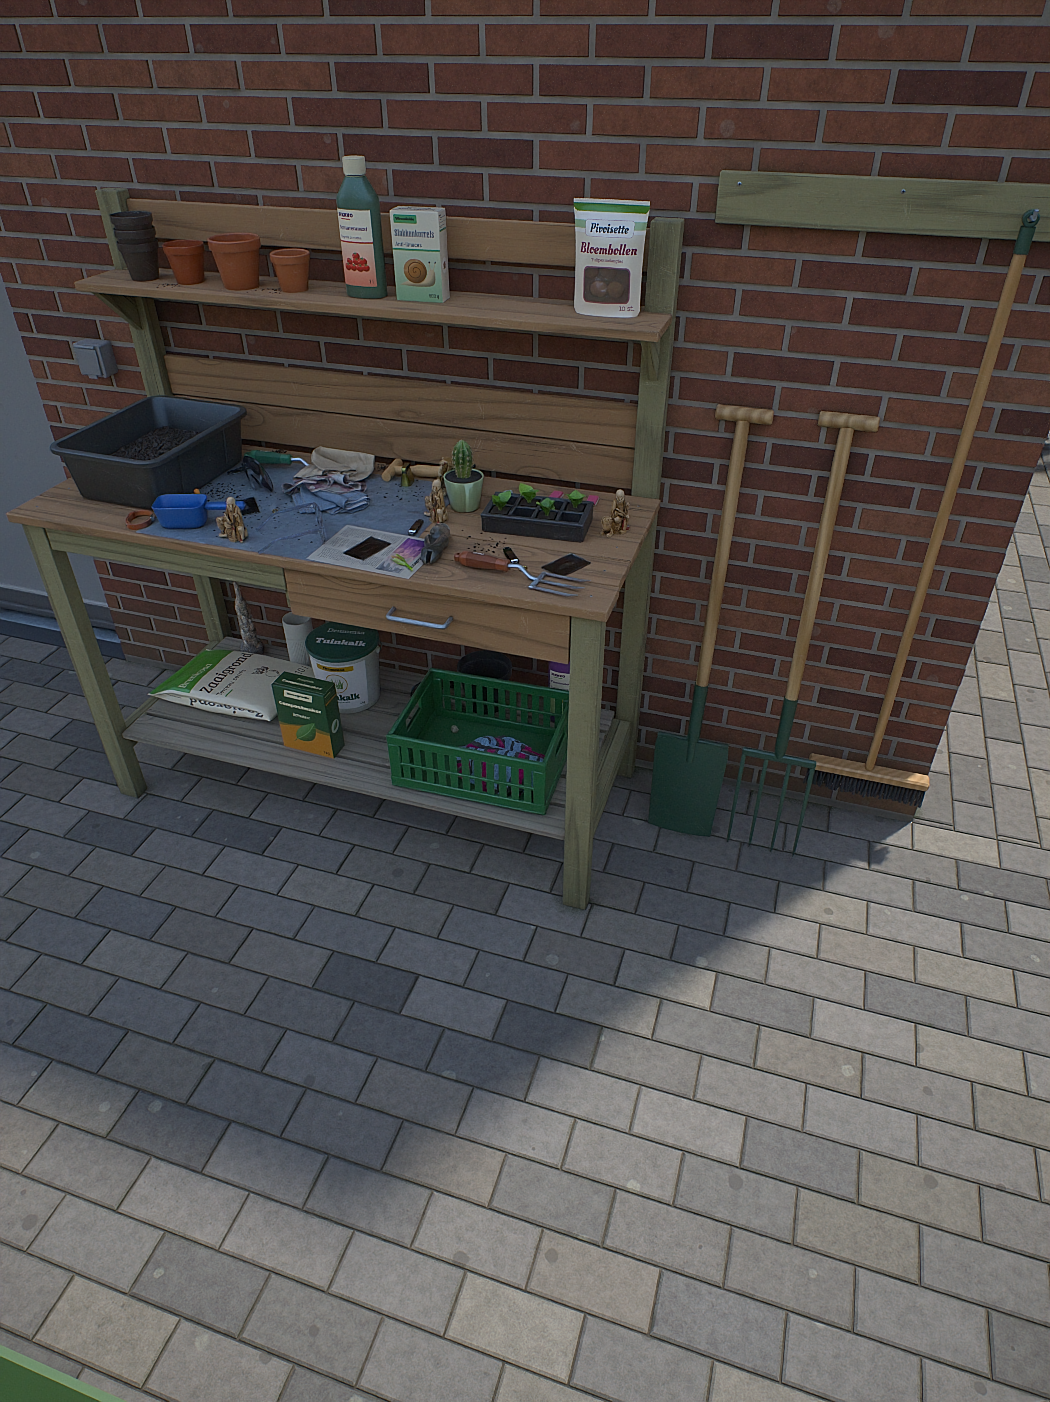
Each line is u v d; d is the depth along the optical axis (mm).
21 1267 1616
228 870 2369
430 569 1851
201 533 1980
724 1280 1605
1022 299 1731
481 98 1821
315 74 1886
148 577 2883
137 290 2068
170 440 2222
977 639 3246
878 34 1571
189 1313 1559
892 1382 1479
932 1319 1551
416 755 2198
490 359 2128
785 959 2145
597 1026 2004
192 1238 1657
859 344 1861
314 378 2249
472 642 1885
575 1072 1916
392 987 2084
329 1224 1675
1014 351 1788
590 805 2048
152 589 2907
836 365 1903
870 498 2037
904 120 1628
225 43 1906
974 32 1534
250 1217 1684
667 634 2408
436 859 2400
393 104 1872
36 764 2709
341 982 2094
